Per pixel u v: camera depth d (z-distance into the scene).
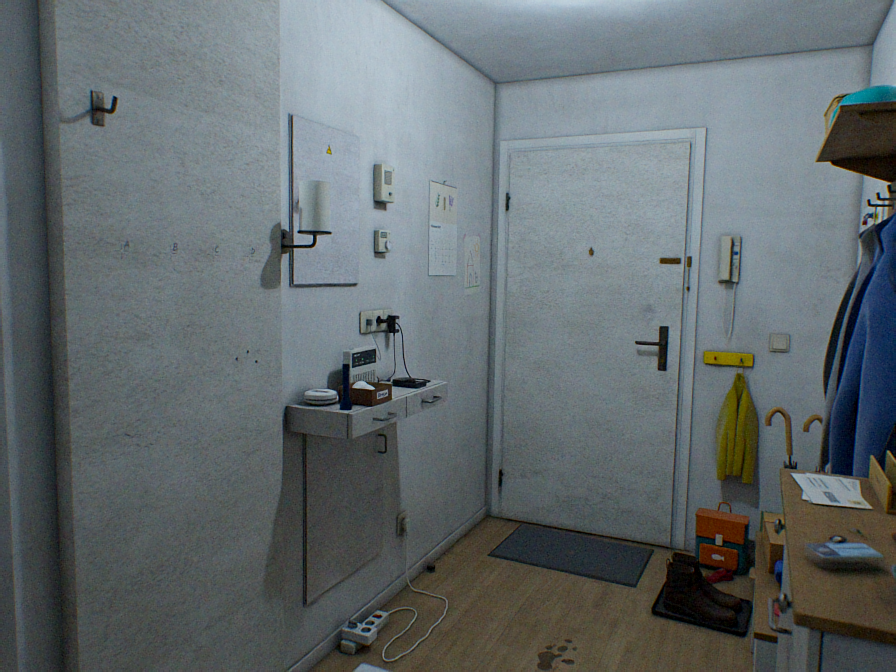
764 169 3.160
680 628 2.676
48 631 1.468
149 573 1.646
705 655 2.488
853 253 3.039
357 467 2.568
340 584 2.525
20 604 1.407
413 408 2.439
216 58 1.751
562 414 3.628
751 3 2.521
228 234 1.825
